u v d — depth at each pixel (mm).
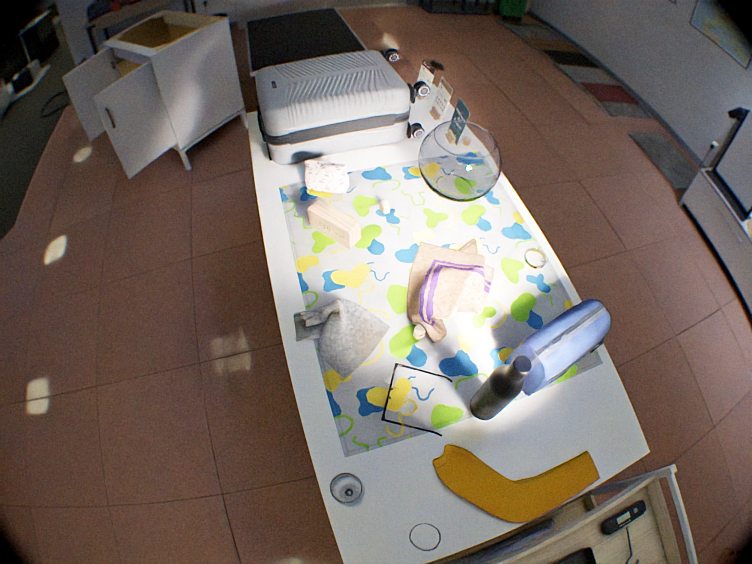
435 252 1116
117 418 1538
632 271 2050
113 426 1515
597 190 2385
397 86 1174
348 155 1323
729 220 1915
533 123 2730
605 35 3204
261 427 1580
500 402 749
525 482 791
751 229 1768
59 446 1417
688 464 1451
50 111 3052
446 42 3432
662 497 673
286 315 1010
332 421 877
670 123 2882
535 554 673
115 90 1596
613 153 2634
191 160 2417
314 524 1382
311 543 1340
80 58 3091
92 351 1699
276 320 1837
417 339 986
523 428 872
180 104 1998
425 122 1439
